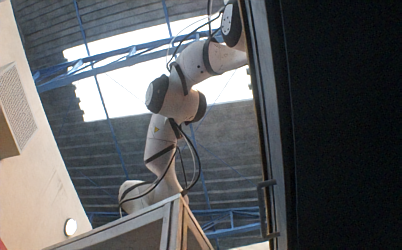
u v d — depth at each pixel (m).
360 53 0.380
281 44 0.391
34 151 2.697
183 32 4.282
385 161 0.446
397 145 0.434
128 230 0.715
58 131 5.481
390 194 0.473
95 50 4.652
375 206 0.482
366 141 0.432
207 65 0.949
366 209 0.484
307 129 0.425
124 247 0.788
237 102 4.548
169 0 4.111
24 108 2.301
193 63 0.963
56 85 3.961
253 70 0.586
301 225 0.495
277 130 0.456
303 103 0.410
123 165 5.438
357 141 0.432
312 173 0.454
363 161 0.446
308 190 0.466
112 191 5.817
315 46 0.379
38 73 4.839
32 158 2.644
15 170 2.359
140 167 5.388
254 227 4.848
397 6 0.350
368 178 0.459
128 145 5.242
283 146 0.444
